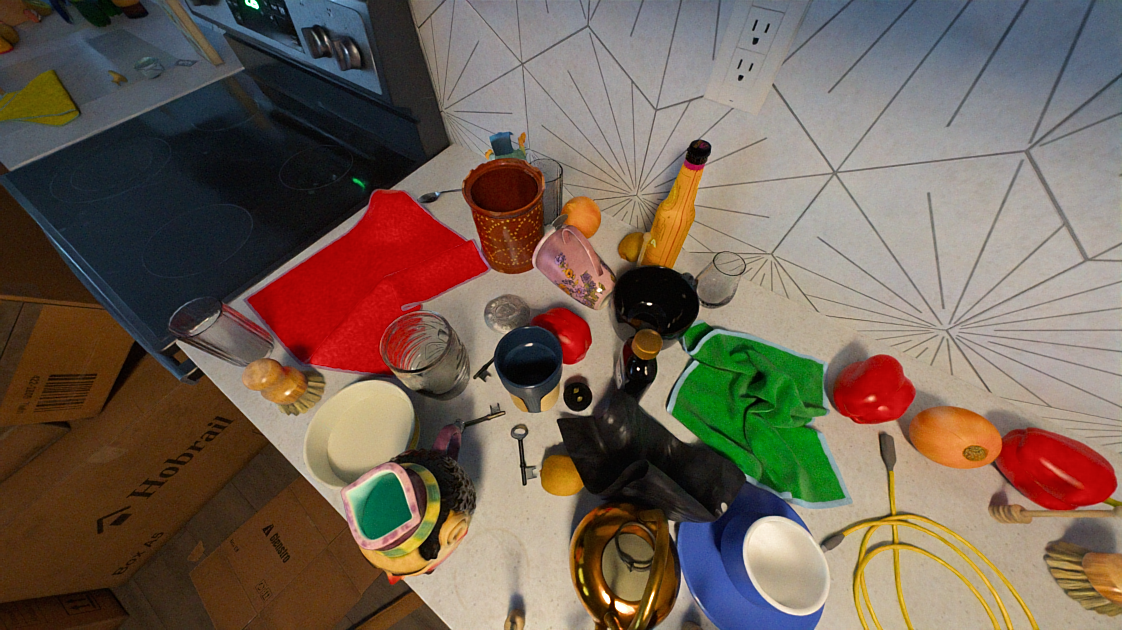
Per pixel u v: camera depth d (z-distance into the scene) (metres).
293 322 0.548
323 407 0.438
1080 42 0.254
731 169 0.466
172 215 0.674
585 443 0.431
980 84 0.294
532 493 0.424
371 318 0.547
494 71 0.577
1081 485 0.365
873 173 0.381
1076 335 0.379
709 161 0.476
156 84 0.925
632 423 0.420
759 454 0.430
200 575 1.137
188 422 1.061
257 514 1.223
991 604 0.367
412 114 0.674
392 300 0.562
